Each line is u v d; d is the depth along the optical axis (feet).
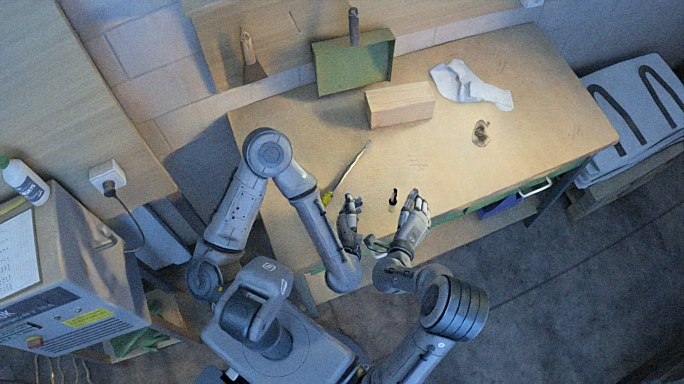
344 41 4.297
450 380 6.482
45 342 4.060
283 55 4.436
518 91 5.033
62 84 2.826
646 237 7.374
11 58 2.399
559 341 6.672
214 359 6.615
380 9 4.368
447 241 6.746
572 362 6.519
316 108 4.923
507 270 7.185
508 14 5.270
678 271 7.078
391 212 4.417
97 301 3.705
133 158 3.925
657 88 6.730
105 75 3.725
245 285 1.935
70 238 3.499
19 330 3.506
